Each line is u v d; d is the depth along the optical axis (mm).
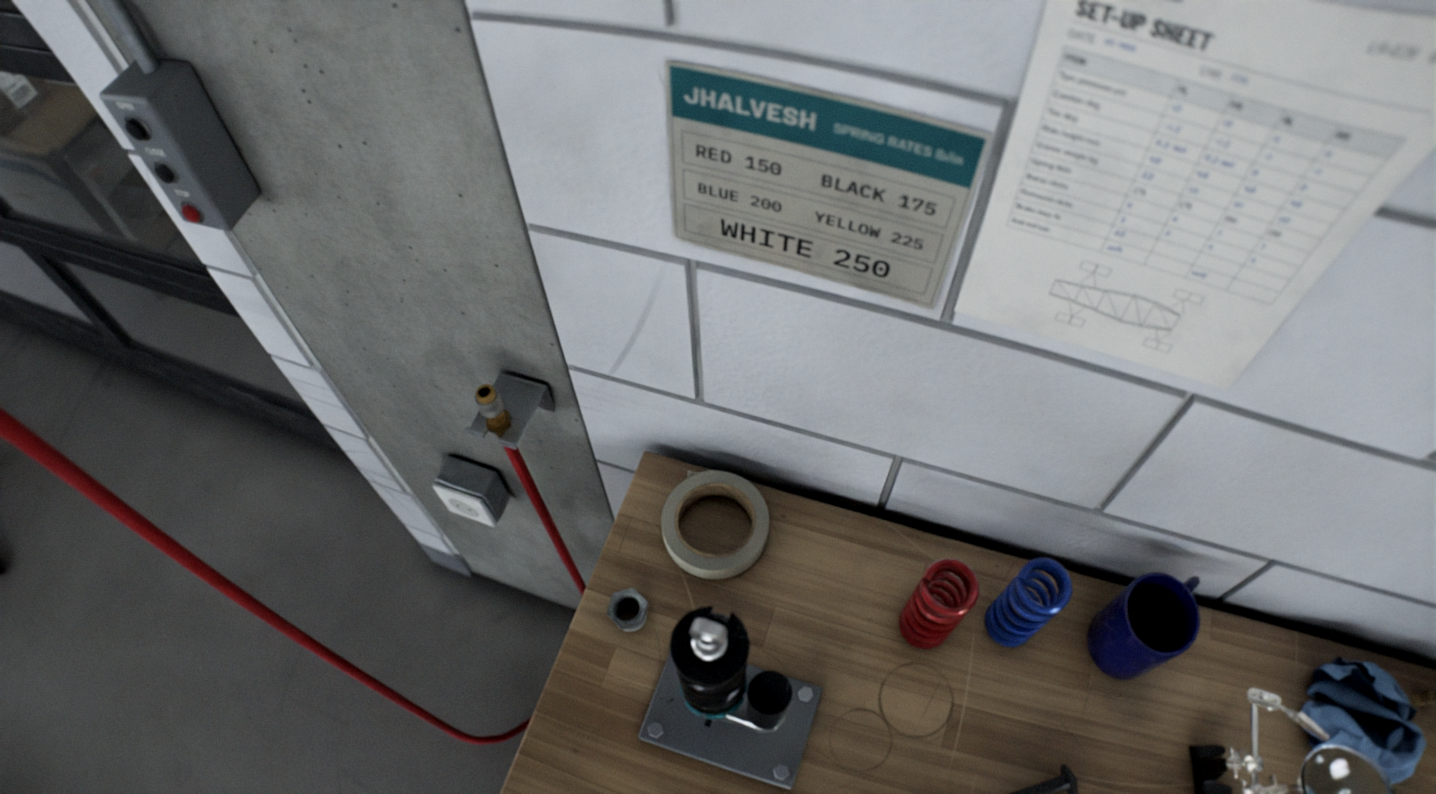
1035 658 725
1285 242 394
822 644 749
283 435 1980
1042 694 705
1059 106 391
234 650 1666
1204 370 500
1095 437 609
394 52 535
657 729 701
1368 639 702
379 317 888
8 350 2221
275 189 739
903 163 464
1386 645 699
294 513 1855
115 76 655
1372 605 650
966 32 379
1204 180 387
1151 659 637
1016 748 680
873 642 747
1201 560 696
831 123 459
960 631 746
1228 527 637
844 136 464
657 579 794
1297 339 445
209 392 1980
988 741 686
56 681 1622
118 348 2016
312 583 1755
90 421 2042
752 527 792
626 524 828
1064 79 377
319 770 1519
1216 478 590
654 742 700
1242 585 710
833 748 695
